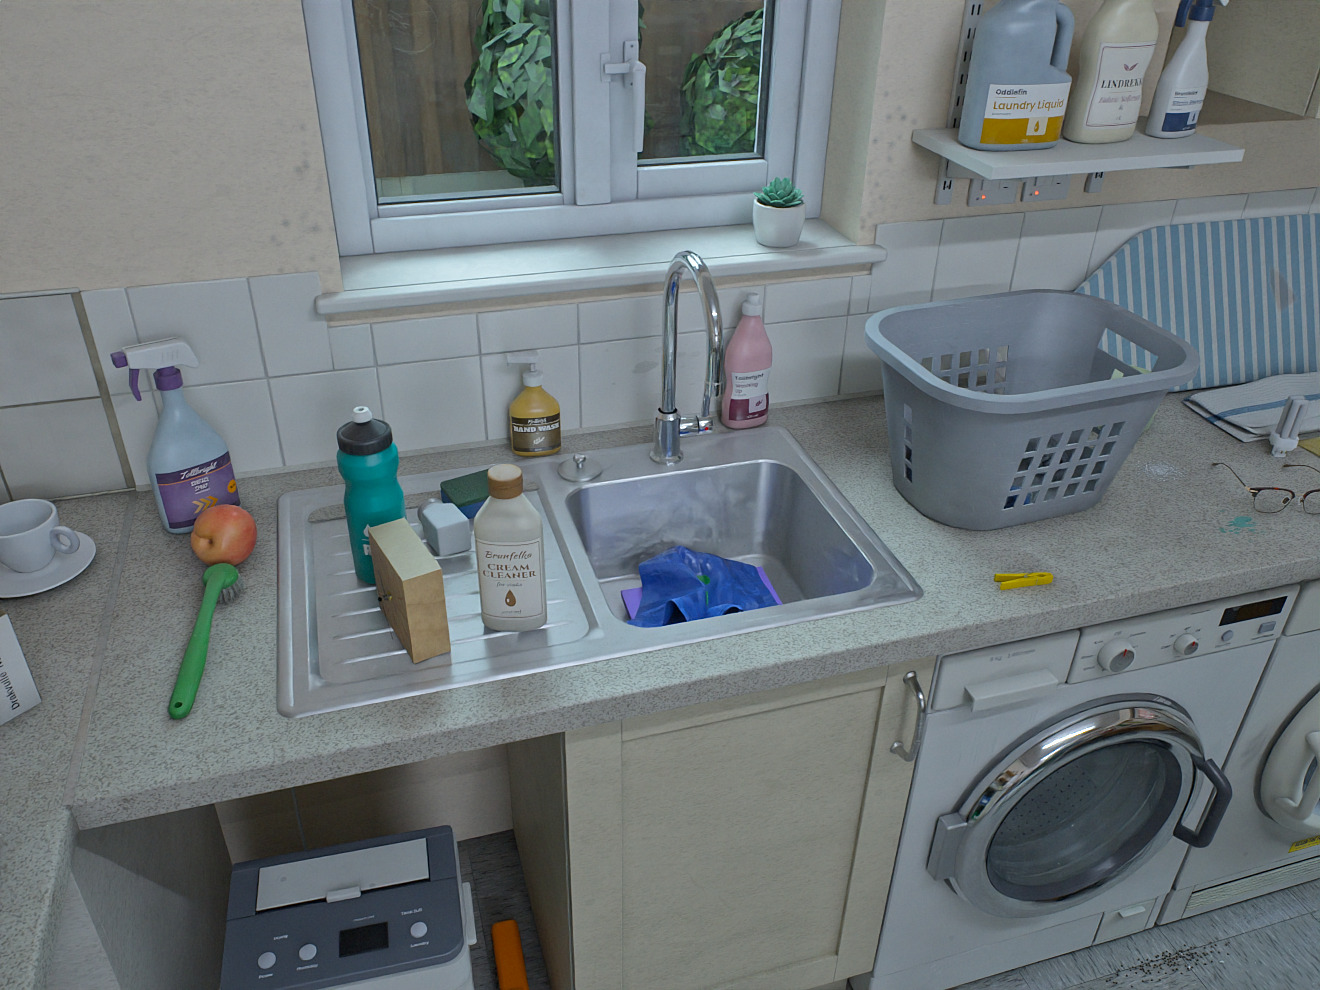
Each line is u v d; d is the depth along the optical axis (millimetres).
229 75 1305
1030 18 1412
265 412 1532
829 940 1659
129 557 1391
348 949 1354
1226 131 1791
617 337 1639
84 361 1420
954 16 1543
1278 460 1667
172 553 1400
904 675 1372
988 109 1469
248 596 1325
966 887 1611
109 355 1426
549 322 1592
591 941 1465
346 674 1212
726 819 1428
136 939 1279
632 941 1506
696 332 1678
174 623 1278
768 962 1639
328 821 1991
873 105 1578
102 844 1200
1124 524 1502
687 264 1369
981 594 1356
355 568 1358
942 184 1665
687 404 1740
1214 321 1859
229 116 1328
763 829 1463
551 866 1566
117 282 1389
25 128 1269
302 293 1460
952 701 1431
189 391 1483
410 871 1453
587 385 1666
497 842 2121
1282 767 1732
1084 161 1470
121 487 1526
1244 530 1494
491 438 1664
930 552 1434
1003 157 1475
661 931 1515
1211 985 1883
